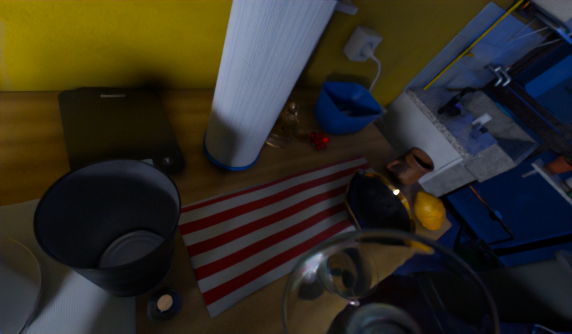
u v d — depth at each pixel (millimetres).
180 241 381
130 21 397
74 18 359
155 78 508
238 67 296
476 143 1162
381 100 1202
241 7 251
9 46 352
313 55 679
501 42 1273
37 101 409
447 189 1628
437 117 1140
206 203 429
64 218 211
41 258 304
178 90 553
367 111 761
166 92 535
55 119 405
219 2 437
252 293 382
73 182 201
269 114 359
